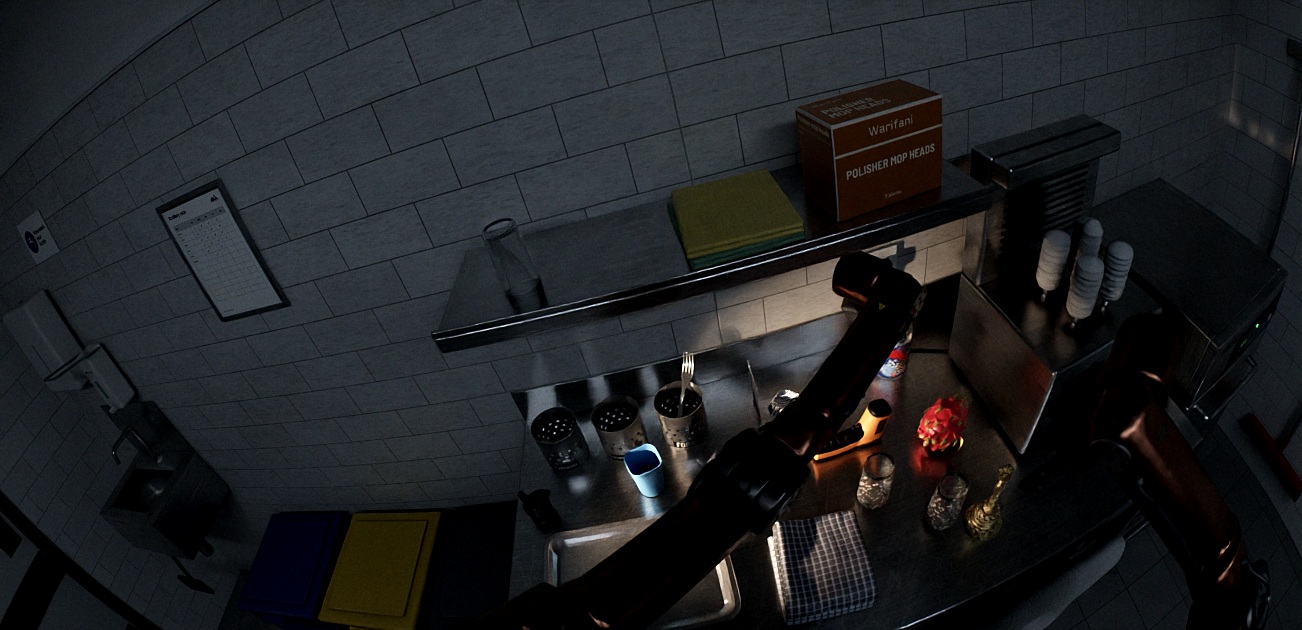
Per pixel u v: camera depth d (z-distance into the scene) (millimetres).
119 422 1330
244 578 1780
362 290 1028
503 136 878
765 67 817
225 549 1731
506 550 1159
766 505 480
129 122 850
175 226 955
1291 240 492
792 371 1072
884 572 614
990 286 766
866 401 927
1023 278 743
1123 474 229
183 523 1180
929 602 534
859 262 687
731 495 496
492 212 944
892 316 610
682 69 823
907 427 833
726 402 1061
